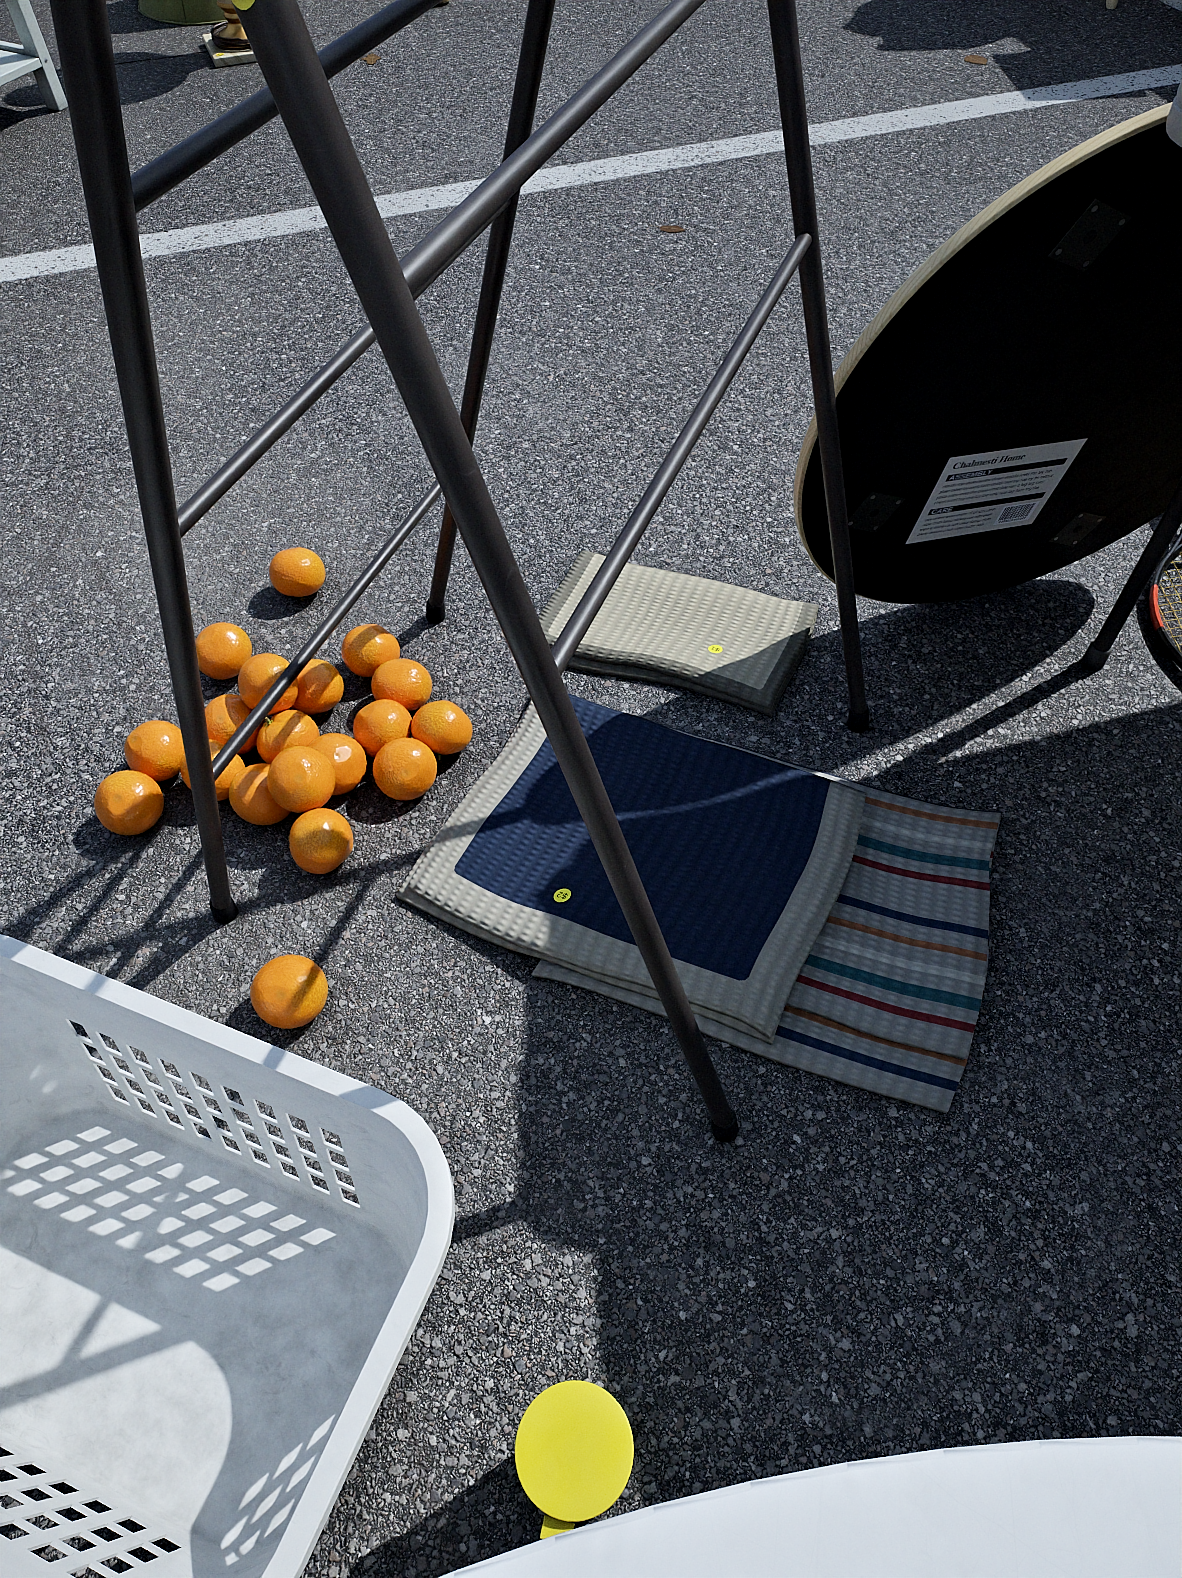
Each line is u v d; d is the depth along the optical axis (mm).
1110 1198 1022
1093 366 1170
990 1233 1003
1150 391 1239
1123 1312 960
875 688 1432
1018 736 1379
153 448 604
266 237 2232
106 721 1404
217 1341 947
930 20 3007
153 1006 860
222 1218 1011
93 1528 784
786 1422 909
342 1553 855
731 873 1219
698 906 1193
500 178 495
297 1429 905
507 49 2888
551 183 2381
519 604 550
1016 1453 257
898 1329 953
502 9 3083
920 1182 1032
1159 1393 921
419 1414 915
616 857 710
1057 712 1404
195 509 694
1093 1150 1050
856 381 1083
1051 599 1538
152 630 1509
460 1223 1011
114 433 1803
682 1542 246
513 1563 244
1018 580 1534
